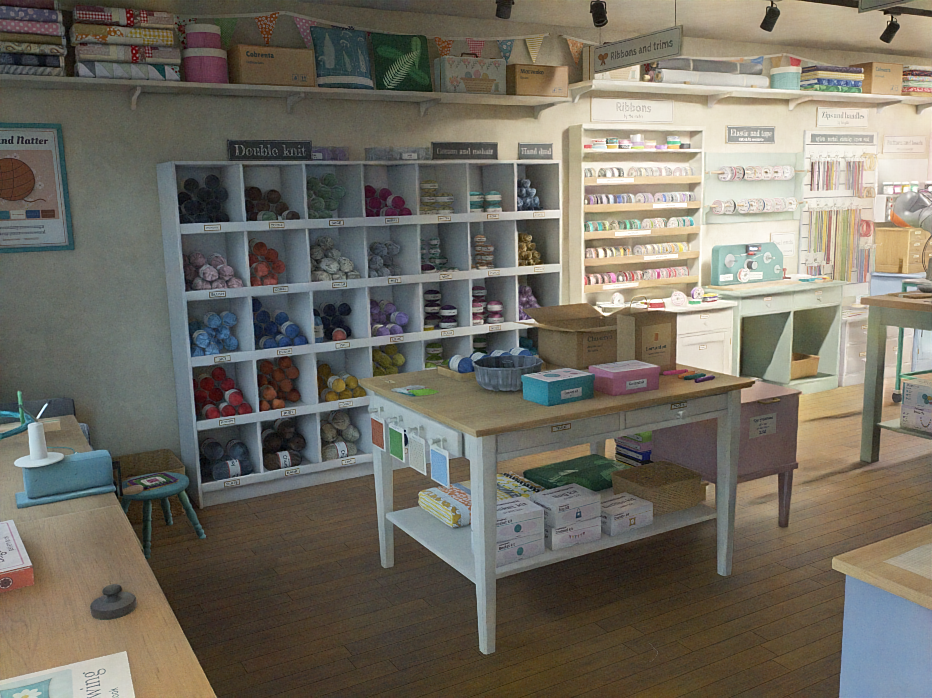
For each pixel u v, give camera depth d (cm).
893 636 150.3
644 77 555.2
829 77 618.9
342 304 468.0
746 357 646.0
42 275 406.6
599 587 328.6
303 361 455.1
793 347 671.6
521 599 320.5
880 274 702.9
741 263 607.9
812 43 620.5
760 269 618.3
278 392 457.6
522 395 306.7
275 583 339.1
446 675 271.1
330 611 315.0
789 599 315.4
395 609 315.2
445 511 330.1
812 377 635.5
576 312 382.6
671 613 307.1
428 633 297.3
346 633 298.8
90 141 408.7
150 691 100.1
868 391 463.9
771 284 604.5
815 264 662.1
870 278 713.0
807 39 603.0
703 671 269.7
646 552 359.3
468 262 479.1
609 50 477.9
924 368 693.3
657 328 330.0
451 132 502.5
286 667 278.1
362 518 405.3
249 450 450.1
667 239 595.3
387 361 483.5
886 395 616.3
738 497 420.5
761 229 641.4
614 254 561.4
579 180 539.0
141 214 424.5
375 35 461.9
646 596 320.4
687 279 593.3
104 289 421.0
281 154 420.7
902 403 456.1
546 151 496.9
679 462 378.1
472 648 286.8
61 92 399.8
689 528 383.6
